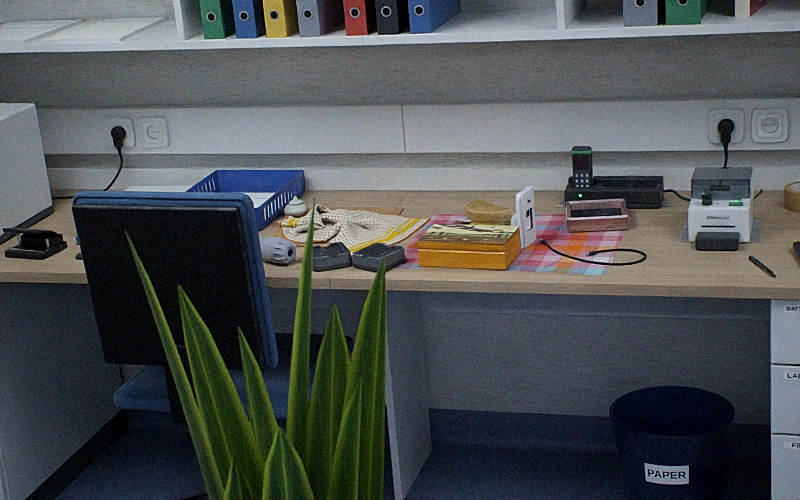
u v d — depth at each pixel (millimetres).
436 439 4079
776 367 3023
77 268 3428
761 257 3126
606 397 3907
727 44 3510
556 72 3646
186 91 3942
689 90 3571
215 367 844
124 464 4111
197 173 3993
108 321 3297
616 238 3322
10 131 3690
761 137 3504
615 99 3601
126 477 4032
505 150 3700
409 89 3766
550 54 3635
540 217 3520
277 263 3347
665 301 3706
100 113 3982
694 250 3203
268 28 3494
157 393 3425
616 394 3896
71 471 4028
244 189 3940
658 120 3568
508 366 3955
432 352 4004
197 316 838
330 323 853
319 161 3904
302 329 792
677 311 3707
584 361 3889
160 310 771
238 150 3905
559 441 3984
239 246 3107
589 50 3605
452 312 3947
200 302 3199
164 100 3969
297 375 797
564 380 3923
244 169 3950
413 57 3735
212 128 3905
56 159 4123
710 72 3543
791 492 3107
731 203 3213
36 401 3827
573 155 3553
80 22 3935
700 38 3523
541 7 3602
